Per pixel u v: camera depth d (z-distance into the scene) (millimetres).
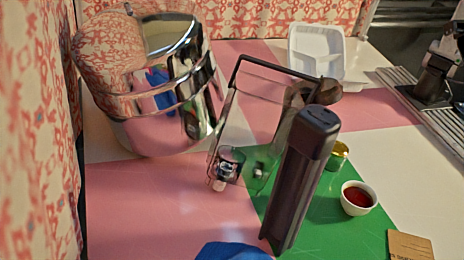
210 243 762
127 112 784
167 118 801
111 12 791
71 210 643
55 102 534
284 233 727
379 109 1214
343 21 1543
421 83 1197
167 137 834
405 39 2153
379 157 1040
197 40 762
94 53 730
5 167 254
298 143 610
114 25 751
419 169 1025
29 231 301
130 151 898
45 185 435
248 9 1379
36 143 400
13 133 270
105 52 722
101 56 721
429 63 1156
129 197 832
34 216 313
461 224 899
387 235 845
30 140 384
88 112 1022
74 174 776
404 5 1999
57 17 757
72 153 757
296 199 666
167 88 757
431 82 1172
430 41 2217
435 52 1132
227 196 870
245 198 873
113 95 765
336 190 928
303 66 1316
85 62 734
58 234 493
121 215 796
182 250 754
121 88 740
